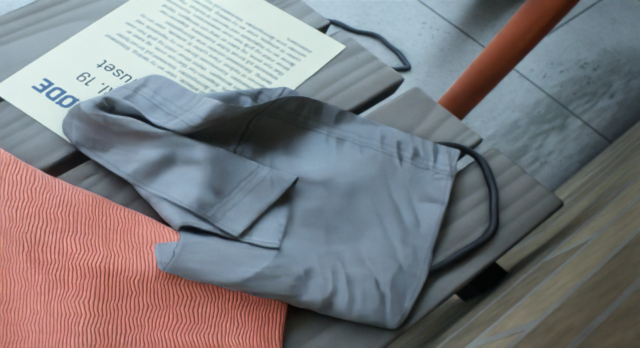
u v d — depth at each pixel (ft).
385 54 3.765
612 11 4.152
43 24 1.809
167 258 1.419
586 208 1.850
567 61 3.887
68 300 1.368
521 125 3.612
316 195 1.595
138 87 1.685
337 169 1.641
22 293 1.383
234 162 1.575
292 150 1.673
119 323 1.372
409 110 1.781
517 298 1.310
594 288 0.947
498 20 3.994
